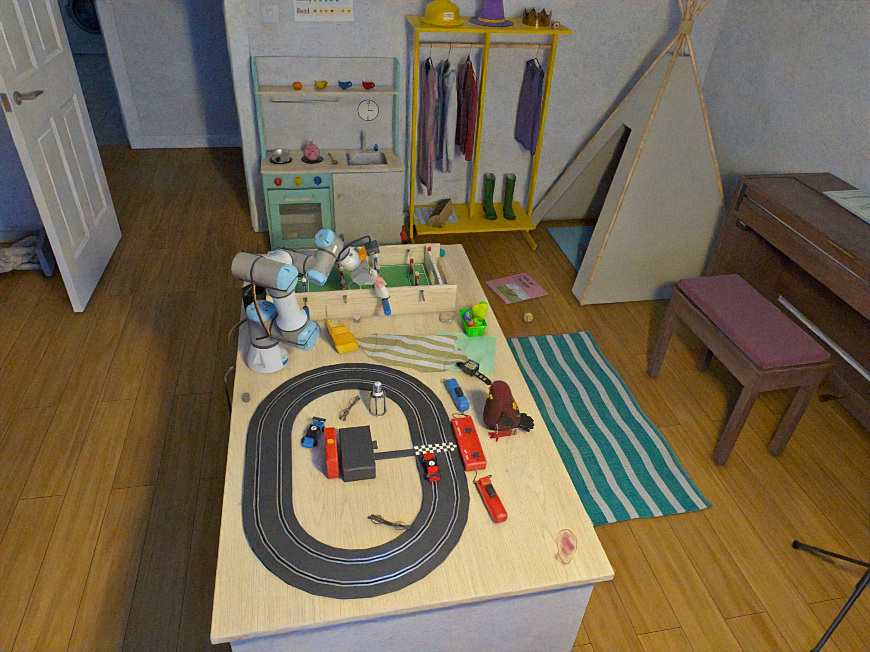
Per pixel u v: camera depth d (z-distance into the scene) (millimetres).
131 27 4360
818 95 3016
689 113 3203
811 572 2116
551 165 3995
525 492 1633
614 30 3573
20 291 3198
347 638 1423
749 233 3040
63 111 2995
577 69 3663
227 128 4883
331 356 2042
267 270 1667
